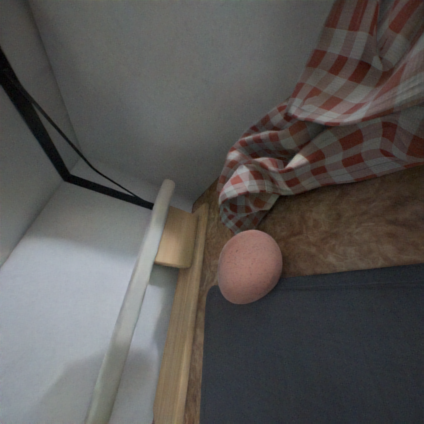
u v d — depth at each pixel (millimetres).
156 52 178
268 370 113
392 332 70
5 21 140
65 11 157
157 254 261
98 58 189
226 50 171
